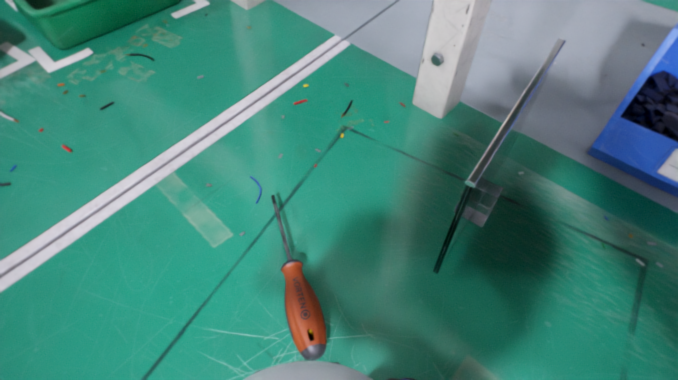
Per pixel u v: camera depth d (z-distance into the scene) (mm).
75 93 522
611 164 474
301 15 628
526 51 594
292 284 367
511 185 462
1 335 362
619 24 632
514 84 555
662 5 658
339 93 537
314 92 536
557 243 424
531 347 366
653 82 513
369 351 360
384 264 405
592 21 636
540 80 354
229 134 492
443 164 476
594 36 615
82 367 349
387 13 637
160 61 560
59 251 406
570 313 384
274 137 492
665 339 375
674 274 409
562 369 357
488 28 621
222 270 397
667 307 391
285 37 597
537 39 609
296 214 434
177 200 440
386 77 556
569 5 658
